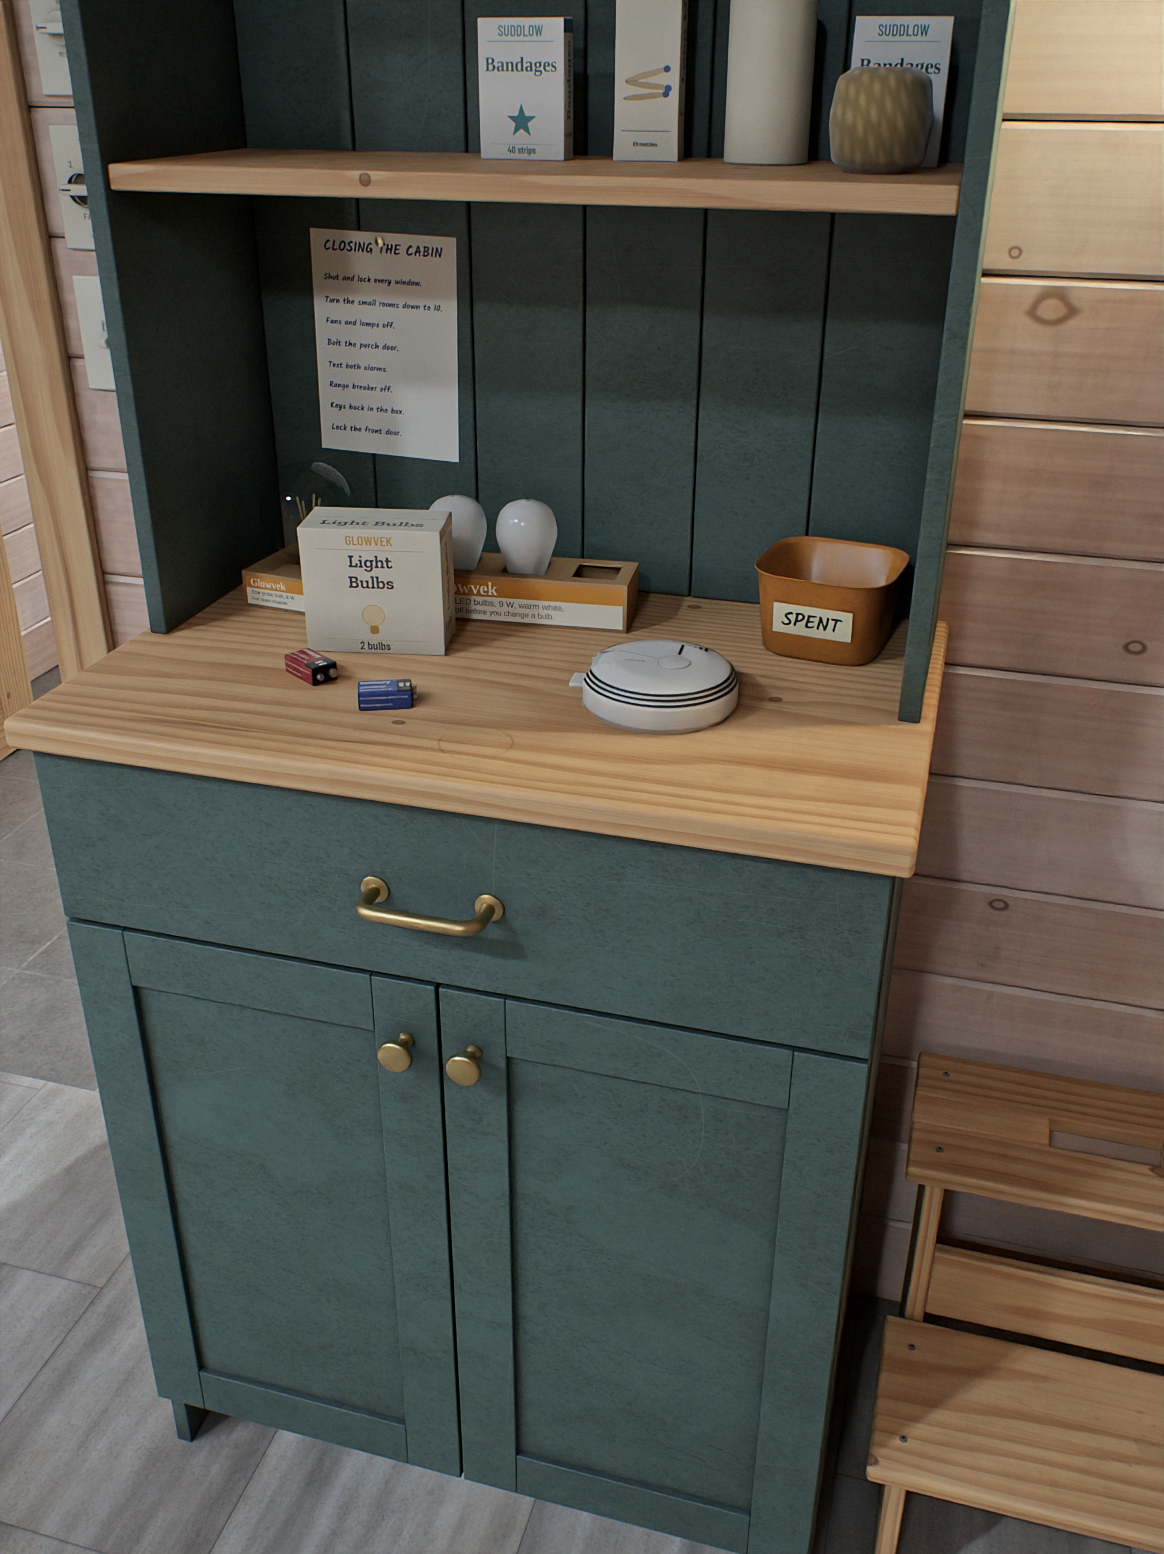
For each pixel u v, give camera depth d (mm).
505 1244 1244
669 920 1041
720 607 1359
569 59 1136
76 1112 2042
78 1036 2200
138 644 1269
